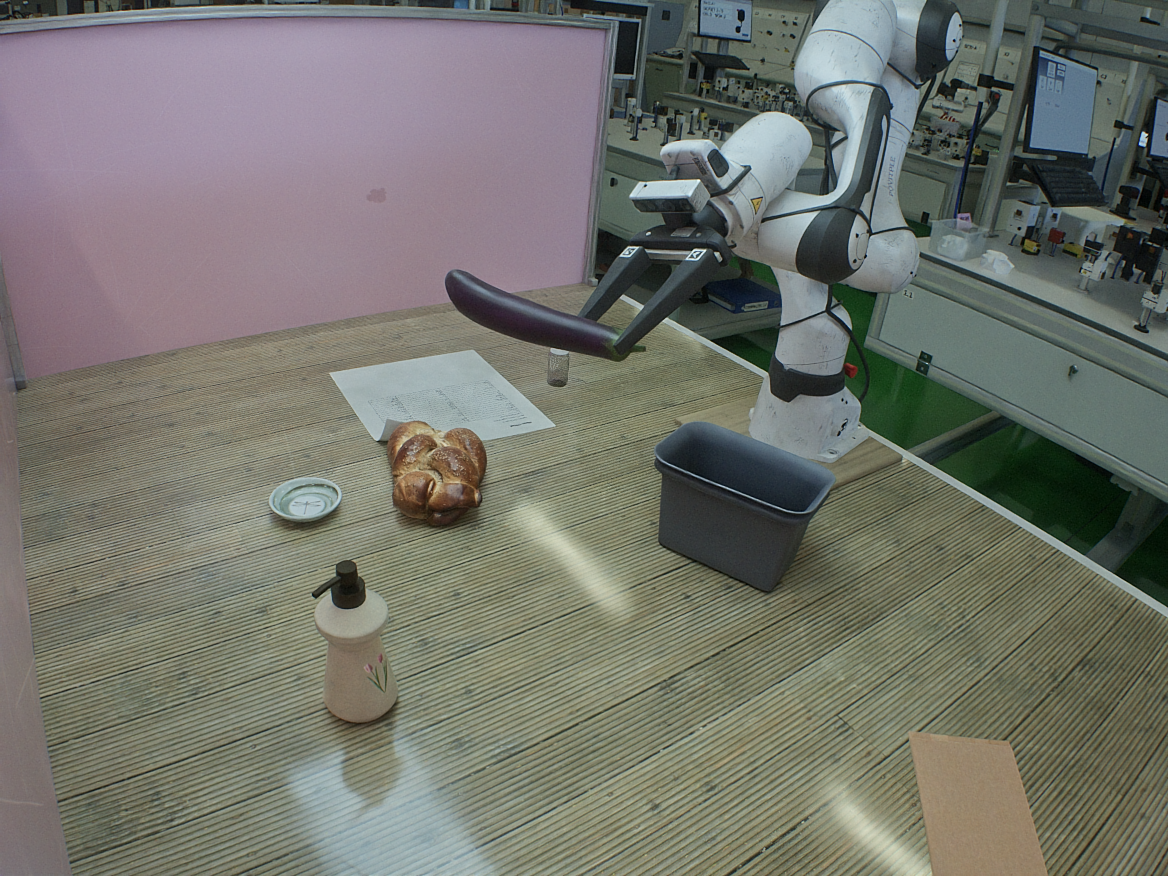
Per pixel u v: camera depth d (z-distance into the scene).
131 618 0.809
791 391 1.215
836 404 1.234
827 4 0.944
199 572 0.891
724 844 0.656
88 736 0.665
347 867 0.599
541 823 0.660
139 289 1.317
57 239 1.188
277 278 1.471
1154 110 3.217
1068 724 0.797
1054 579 1.037
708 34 5.307
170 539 0.936
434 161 1.552
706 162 0.793
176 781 0.643
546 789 0.693
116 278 1.282
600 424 1.305
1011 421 2.931
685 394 1.435
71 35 1.052
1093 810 0.693
